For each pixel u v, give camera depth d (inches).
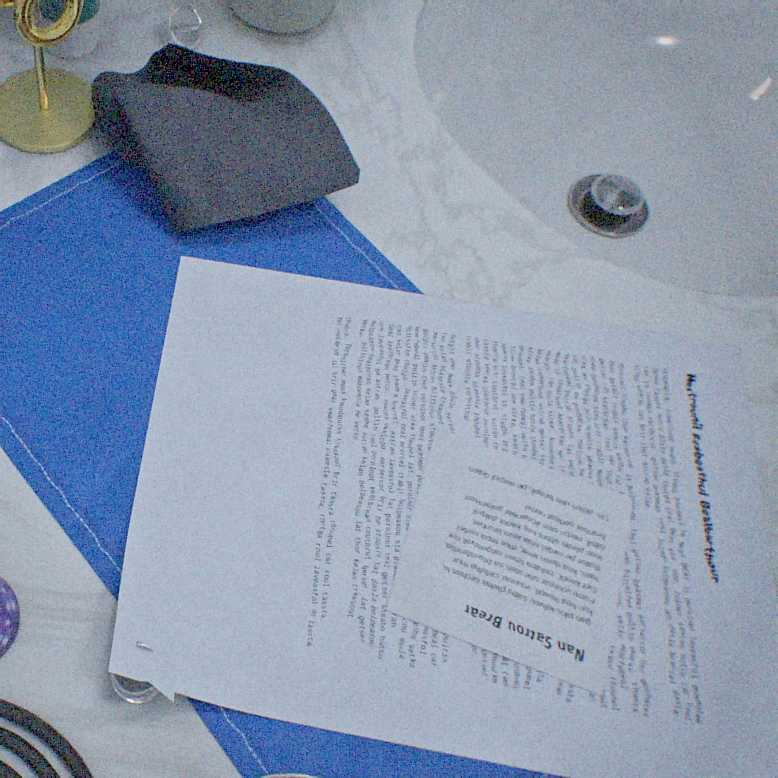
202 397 15.53
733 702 13.32
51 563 14.23
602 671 13.46
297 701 13.26
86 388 15.62
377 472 14.90
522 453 15.08
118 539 14.39
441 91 25.19
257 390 15.60
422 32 22.54
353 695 13.30
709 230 25.16
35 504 14.68
